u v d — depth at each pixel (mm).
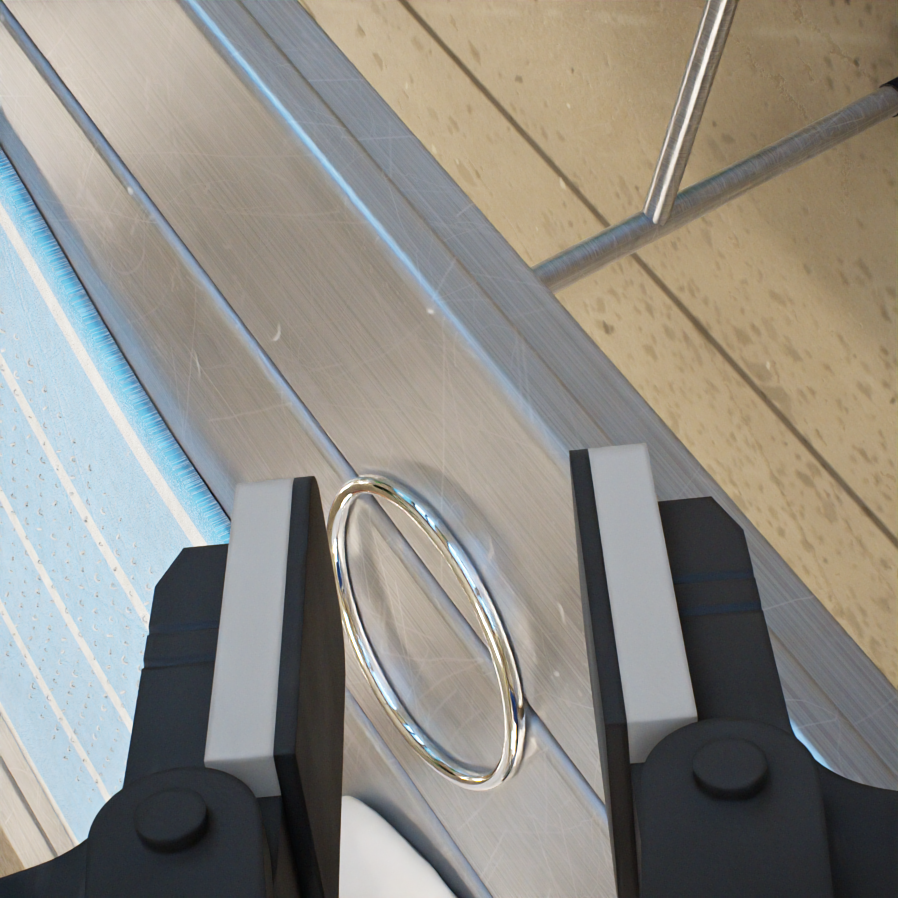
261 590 156
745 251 1423
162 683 154
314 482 170
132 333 491
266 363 429
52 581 629
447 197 397
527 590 359
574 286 1636
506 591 367
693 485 358
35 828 810
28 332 549
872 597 1444
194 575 165
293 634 151
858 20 1240
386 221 362
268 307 413
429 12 1674
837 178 1311
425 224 363
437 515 380
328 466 416
